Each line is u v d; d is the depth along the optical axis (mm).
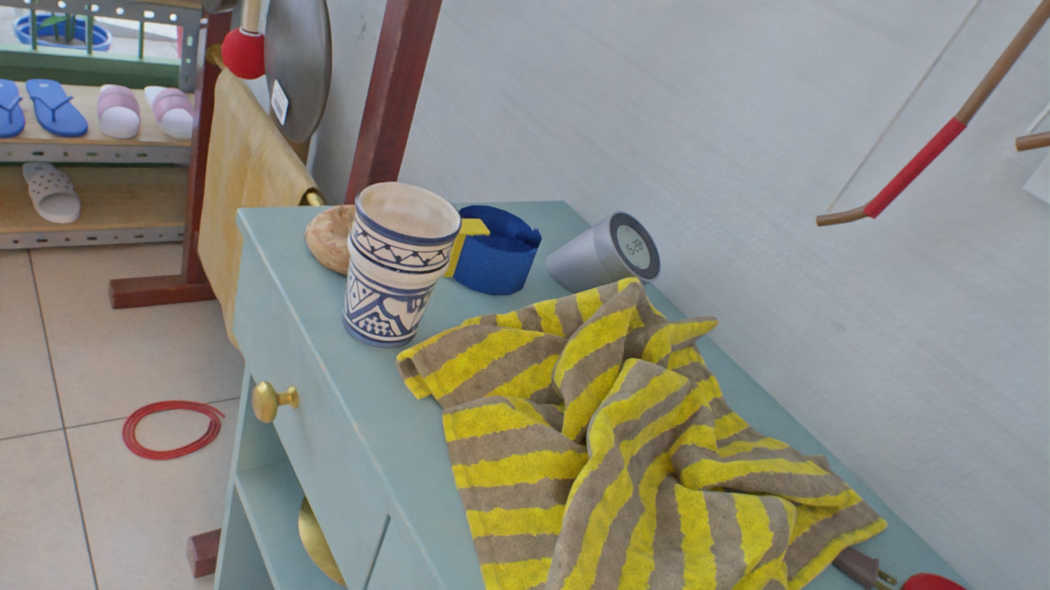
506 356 572
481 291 686
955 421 571
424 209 578
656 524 501
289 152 1116
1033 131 474
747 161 700
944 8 550
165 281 1636
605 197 859
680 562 452
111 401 1389
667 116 774
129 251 1757
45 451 1261
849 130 617
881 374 615
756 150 691
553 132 923
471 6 1040
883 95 592
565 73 895
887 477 619
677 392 554
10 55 1659
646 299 659
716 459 537
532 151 960
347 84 1387
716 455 538
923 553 582
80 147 1545
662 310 768
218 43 1359
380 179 874
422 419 529
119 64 1795
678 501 501
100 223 1681
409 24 769
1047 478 524
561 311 602
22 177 1728
